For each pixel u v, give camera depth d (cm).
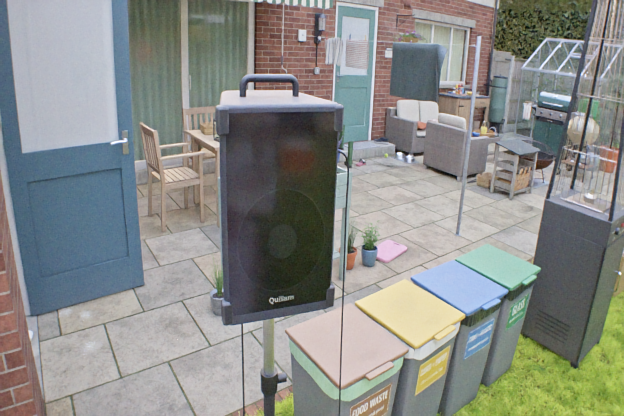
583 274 253.6
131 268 324.9
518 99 1051.2
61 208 282.5
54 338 265.8
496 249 268.7
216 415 222.7
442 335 185.5
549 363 270.2
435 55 456.0
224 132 91.3
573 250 257.6
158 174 446.6
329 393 161.7
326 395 166.3
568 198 269.3
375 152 757.5
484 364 234.3
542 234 274.5
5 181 257.9
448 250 426.8
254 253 101.6
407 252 418.7
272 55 639.6
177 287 337.2
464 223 495.6
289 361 267.1
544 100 822.6
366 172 668.7
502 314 233.6
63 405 216.2
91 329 278.9
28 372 169.4
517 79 1081.8
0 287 150.7
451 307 205.6
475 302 210.3
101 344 266.0
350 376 159.4
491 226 491.0
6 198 260.4
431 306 205.9
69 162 278.3
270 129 95.2
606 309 278.0
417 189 604.3
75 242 293.9
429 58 461.0
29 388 165.3
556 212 264.4
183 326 291.9
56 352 253.8
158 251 391.1
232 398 235.0
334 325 188.8
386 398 178.2
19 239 267.2
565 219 259.8
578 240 254.1
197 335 284.1
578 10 1269.4
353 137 782.6
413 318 196.1
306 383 178.8
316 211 104.8
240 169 95.0
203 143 446.1
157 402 226.8
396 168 701.8
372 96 785.2
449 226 485.1
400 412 195.0
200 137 459.7
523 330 294.1
